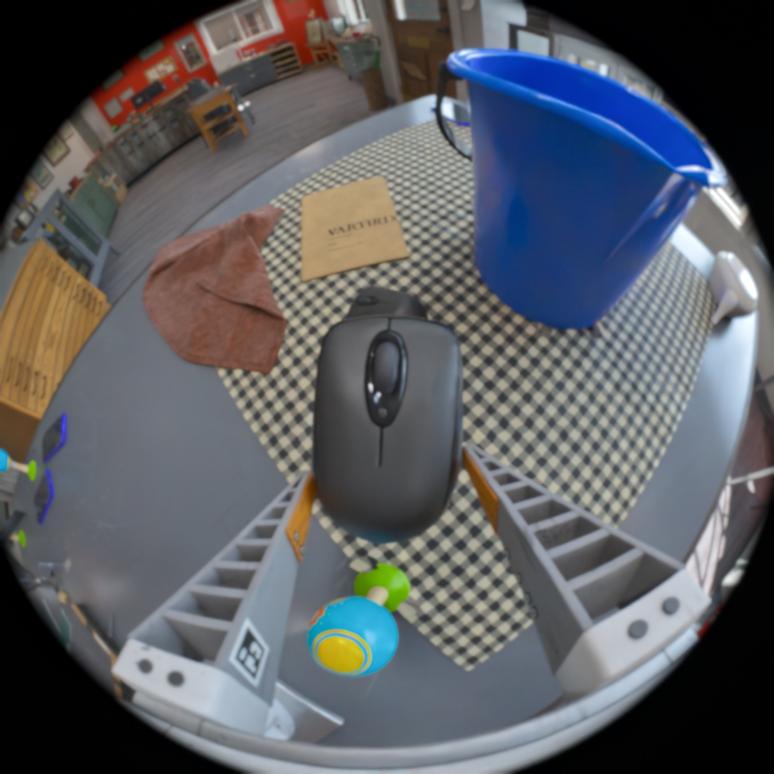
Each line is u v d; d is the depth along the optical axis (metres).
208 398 0.383
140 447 0.378
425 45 1.192
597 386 0.306
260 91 3.554
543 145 0.146
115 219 2.650
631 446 0.275
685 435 0.260
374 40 1.542
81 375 0.470
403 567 0.280
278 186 0.528
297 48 3.286
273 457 0.340
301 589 0.286
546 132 0.135
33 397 0.876
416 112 0.584
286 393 0.364
